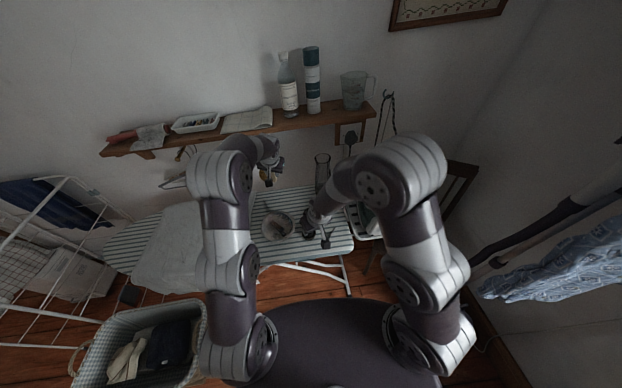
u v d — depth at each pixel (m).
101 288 1.511
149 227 0.879
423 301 0.252
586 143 0.626
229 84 0.754
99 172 0.989
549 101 0.701
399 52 0.735
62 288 1.334
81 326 1.424
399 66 0.771
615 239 0.302
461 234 1.193
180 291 0.825
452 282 0.249
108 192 1.095
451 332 0.290
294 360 0.425
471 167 0.937
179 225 0.867
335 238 0.750
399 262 0.270
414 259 0.248
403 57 0.749
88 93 0.726
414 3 0.630
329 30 0.663
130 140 0.777
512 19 0.696
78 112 0.770
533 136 0.762
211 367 0.322
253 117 0.779
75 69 0.668
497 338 1.037
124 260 0.778
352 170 0.256
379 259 1.532
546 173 0.739
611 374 0.644
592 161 0.619
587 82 0.606
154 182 1.076
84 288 1.402
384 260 0.303
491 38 0.733
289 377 0.408
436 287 0.241
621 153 0.561
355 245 1.631
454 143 1.099
